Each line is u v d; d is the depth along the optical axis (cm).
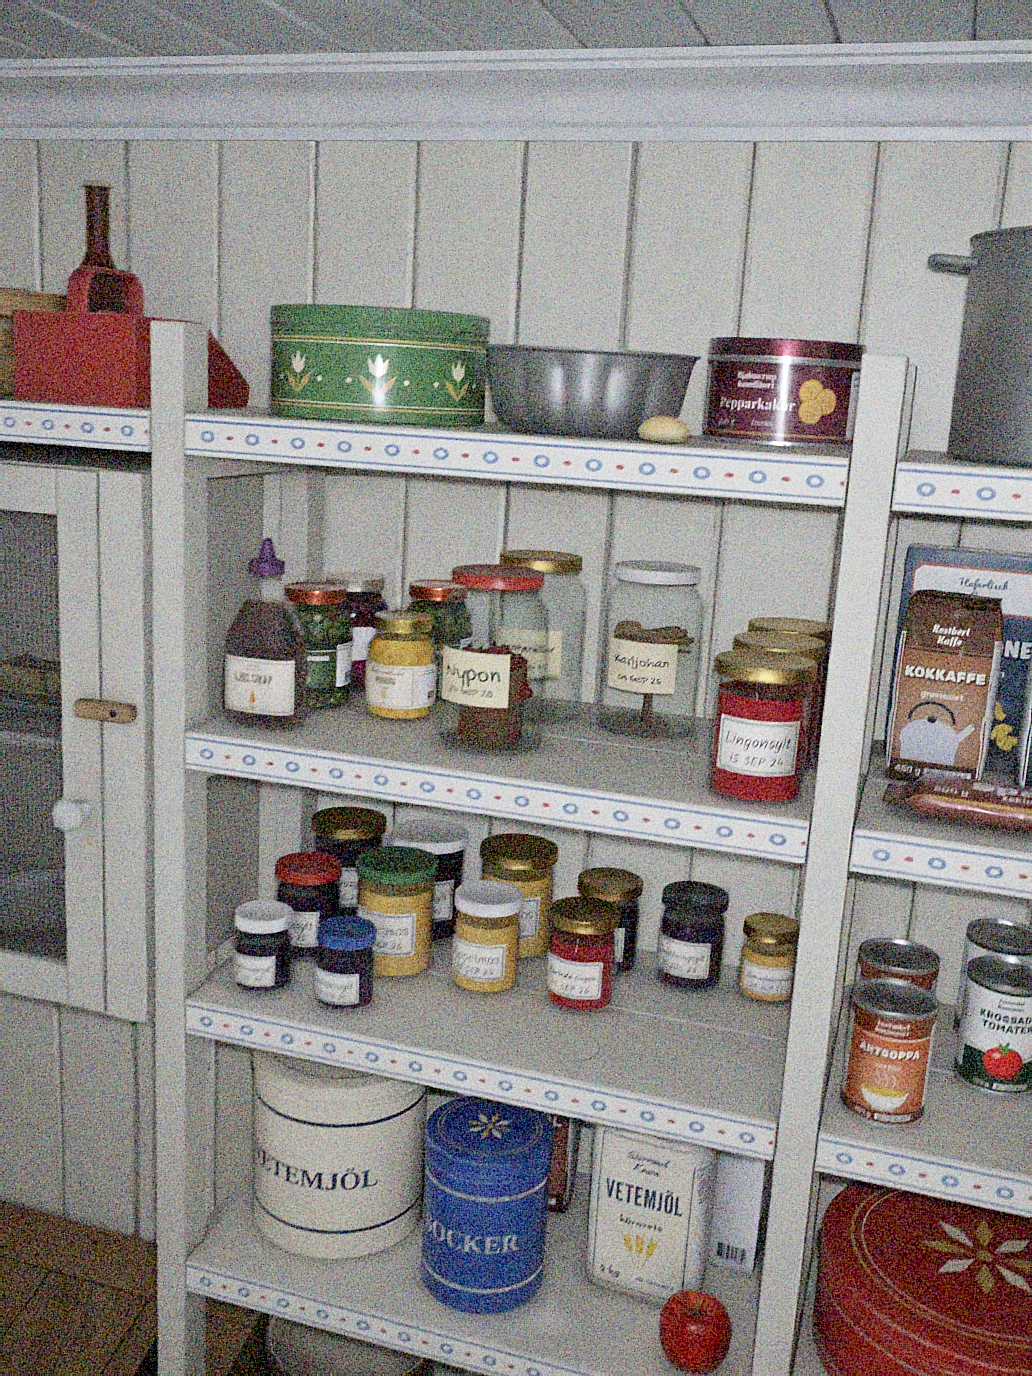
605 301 140.2
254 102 145.1
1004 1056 123.6
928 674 121.9
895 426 103.5
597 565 146.2
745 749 114.2
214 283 153.4
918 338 131.5
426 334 122.1
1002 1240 133.9
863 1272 127.9
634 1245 138.0
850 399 123.2
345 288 148.5
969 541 133.9
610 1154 137.1
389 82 138.2
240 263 151.8
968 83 122.9
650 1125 121.9
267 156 148.3
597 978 135.5
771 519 139.4
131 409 123.7
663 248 137.3
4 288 137.5
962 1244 132.9
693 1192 134.7
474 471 114.6
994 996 123.0
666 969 143.0
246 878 163.8
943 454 123.9
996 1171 112.9
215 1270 140.8
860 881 144.1
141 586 129.4
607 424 116.6
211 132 148.7
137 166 153.3
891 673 138.7
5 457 137.0
